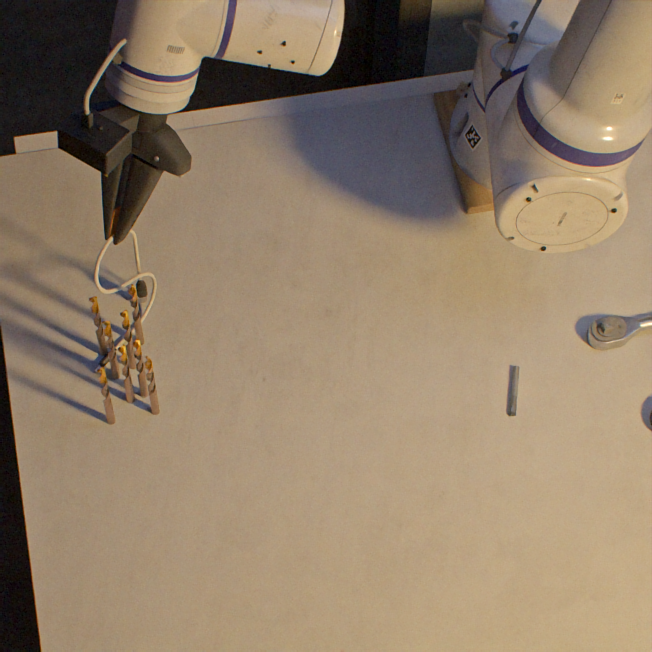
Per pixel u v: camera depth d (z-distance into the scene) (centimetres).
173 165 177.7
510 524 194.8
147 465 197.8
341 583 190.9
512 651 187.3
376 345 206.2
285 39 168.1
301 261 212.0
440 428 200.8
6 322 207.0
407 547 193.2
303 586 190.7
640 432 200.9
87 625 188.0
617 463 198.8
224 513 194.9
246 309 208.4
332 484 197.0
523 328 207.7
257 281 210.5
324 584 190.8
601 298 210.0
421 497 196.3
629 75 170.7
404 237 214.0
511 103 187.0
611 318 205.9
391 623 188.7
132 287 194.4
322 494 196.3
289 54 169.4
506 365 205.1
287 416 201.2
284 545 193.1
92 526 193.9
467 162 215.2
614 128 178.0
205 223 214.6
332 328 207.3
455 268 211.8
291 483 196.9
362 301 209.3
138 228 214.1
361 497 196.2
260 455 198.7
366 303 209.1
